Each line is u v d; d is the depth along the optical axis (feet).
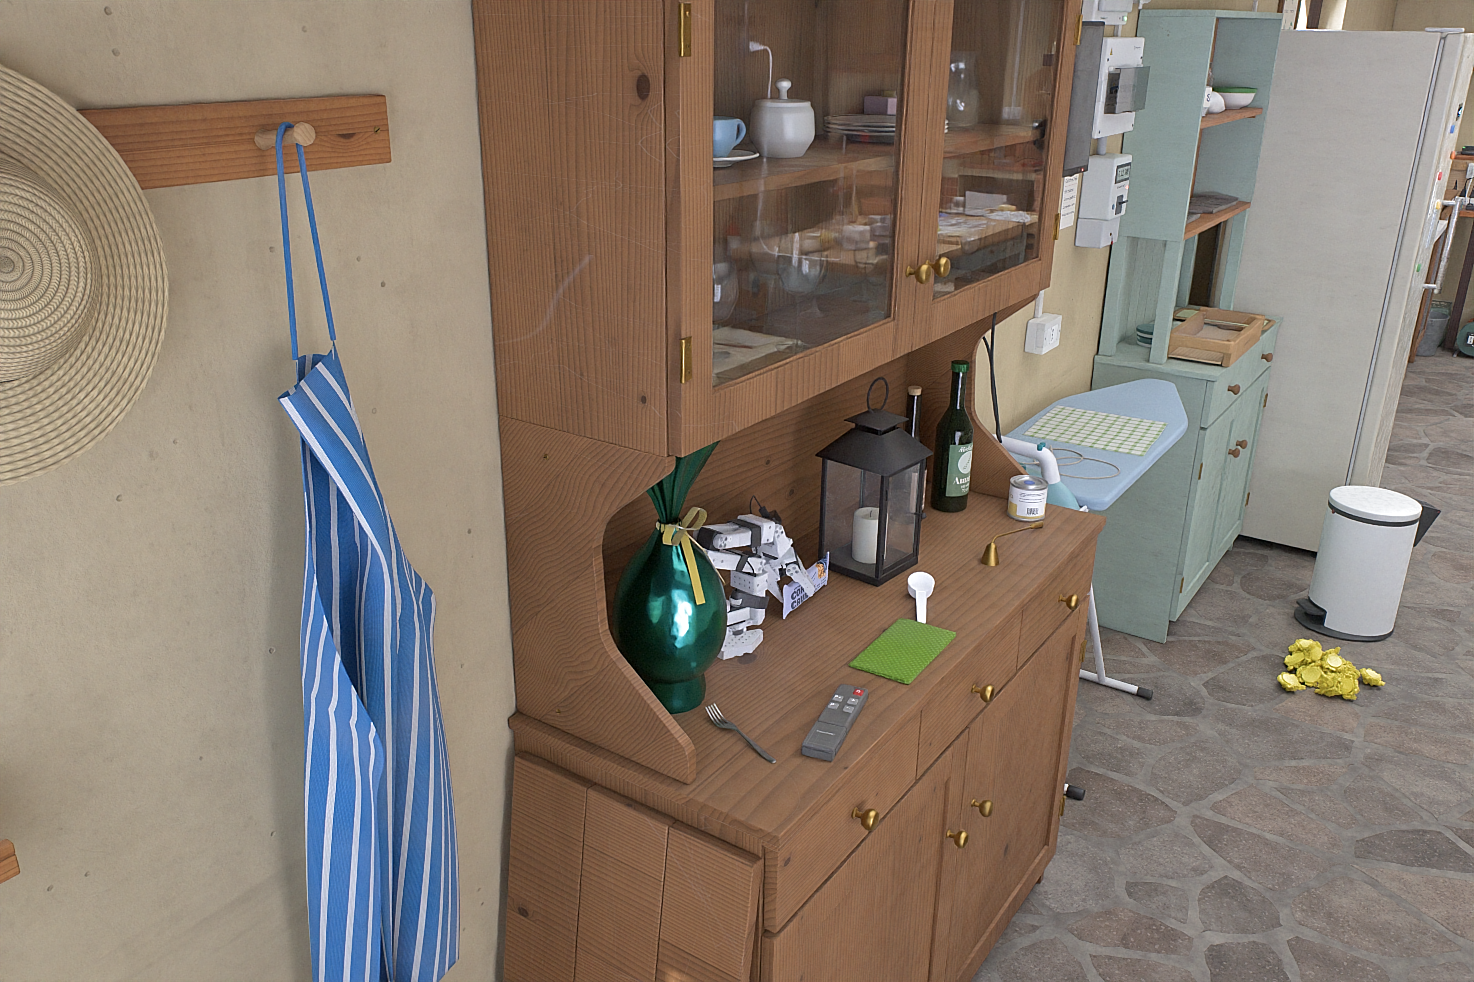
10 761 3.584
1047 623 7.252
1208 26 10.365
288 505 4.216
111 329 3.308
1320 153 12.890
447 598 4.984
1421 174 12.420
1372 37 12.310
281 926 4.614
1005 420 10.105
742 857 4.794
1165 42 10.598
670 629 5.224
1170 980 7.945
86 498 3.602
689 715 5.488
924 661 5.932
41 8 3.206
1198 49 10.463
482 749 5.378
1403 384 21.264
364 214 4.217
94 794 3.836
